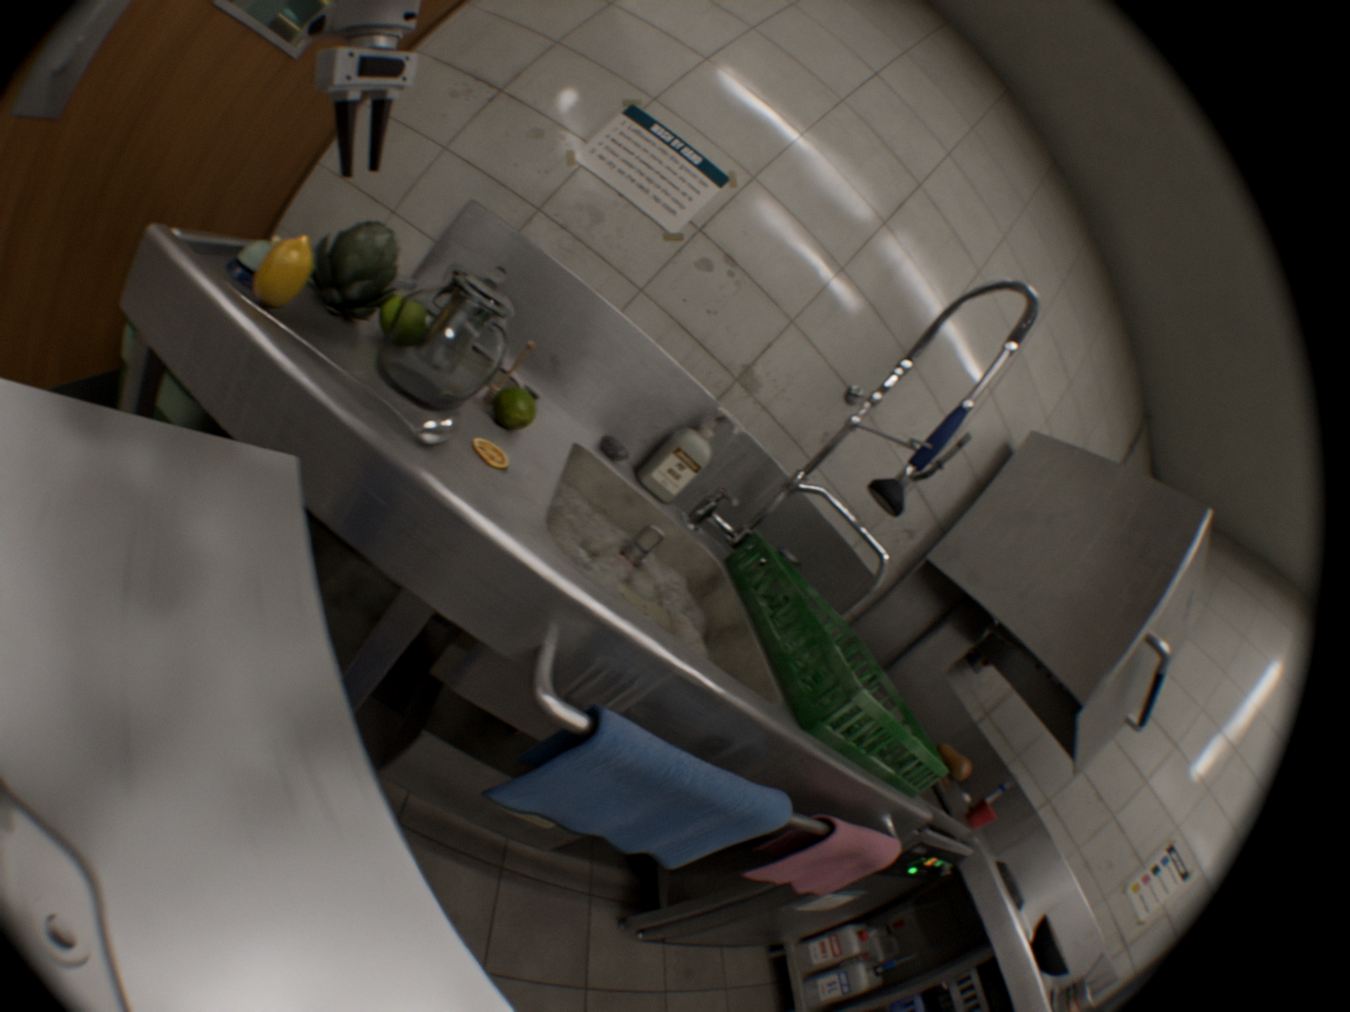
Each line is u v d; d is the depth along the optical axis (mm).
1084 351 765
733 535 947
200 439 144
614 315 854
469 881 734
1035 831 753
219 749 78
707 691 359
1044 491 714
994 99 482
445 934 79
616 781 311
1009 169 587
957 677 1291
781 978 833
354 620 907
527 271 821
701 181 744
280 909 56
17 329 213
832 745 485
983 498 902
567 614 328
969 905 719
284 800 82
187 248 229
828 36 523
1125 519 454
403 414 379
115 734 53
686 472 879
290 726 102
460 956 75
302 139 614
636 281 845
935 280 778
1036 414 877
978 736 1316
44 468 66
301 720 106
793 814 368
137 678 69
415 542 309
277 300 305
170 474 121
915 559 1081
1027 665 892
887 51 507
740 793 331
